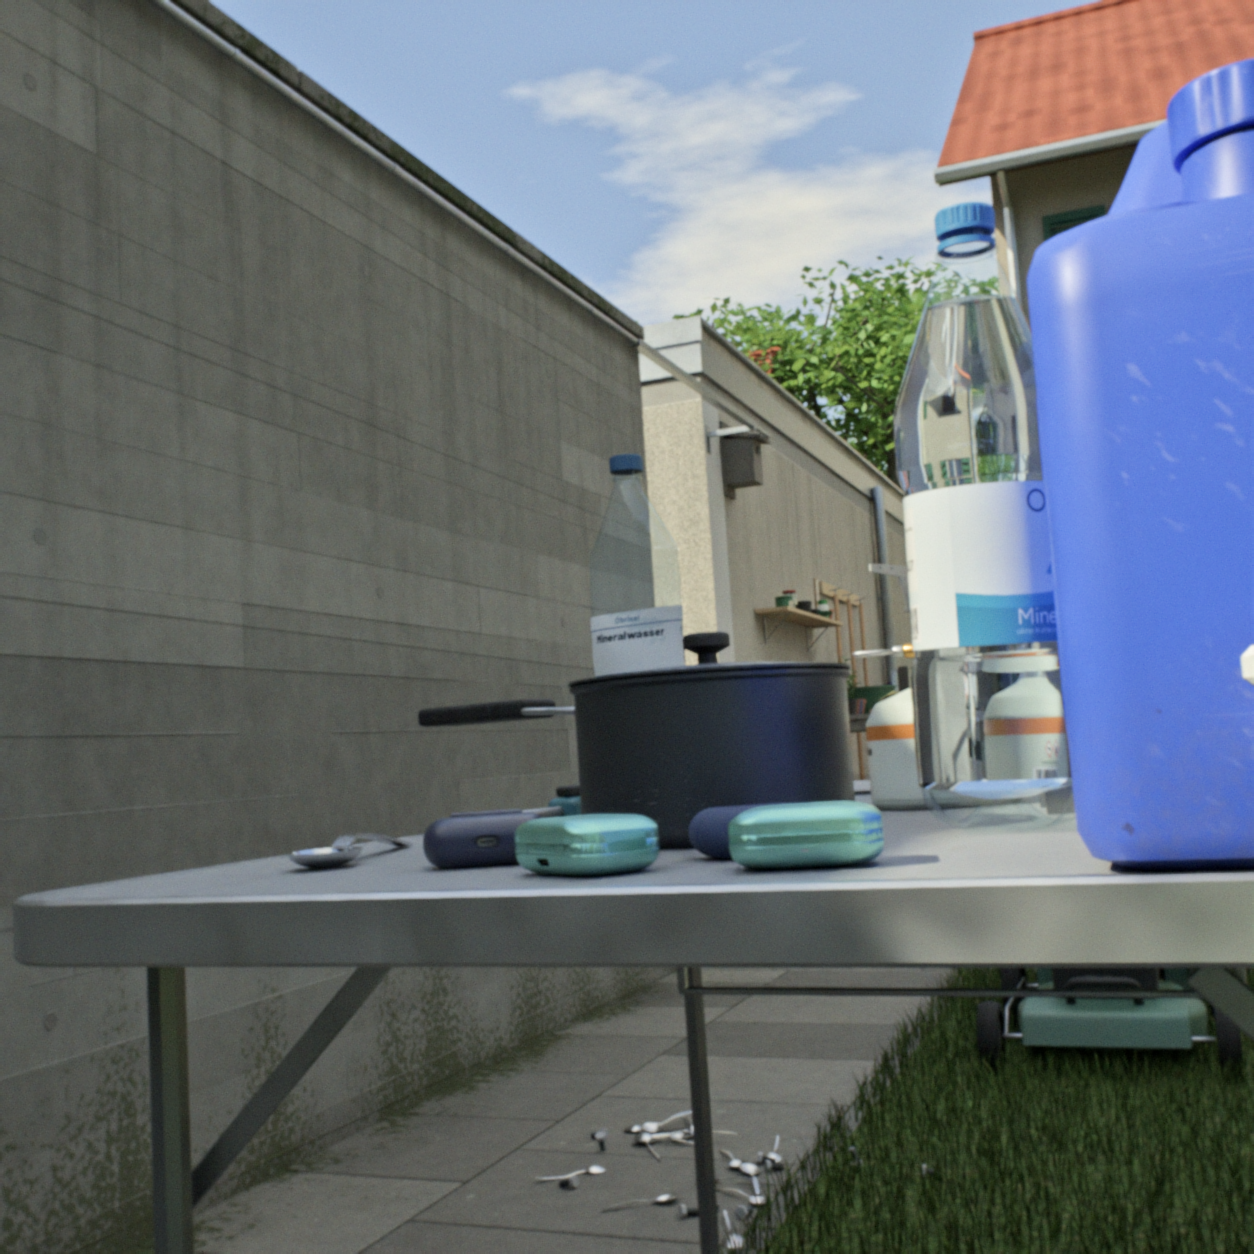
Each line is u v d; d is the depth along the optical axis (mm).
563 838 572
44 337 2192
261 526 2682
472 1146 2647
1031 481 676
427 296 3407
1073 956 456
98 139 2351
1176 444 452
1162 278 458
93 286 2307
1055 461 476
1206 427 449
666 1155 2511
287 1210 2328
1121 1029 2854
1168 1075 2727
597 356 4451
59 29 2287
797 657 7253
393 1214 2273
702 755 702
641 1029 3671
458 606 3410
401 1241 2141
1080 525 466
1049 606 676
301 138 2942
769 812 546
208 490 2540
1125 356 460
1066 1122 2448
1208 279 452
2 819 2026
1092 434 463
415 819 3123
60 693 2156
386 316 3208
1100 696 459
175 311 2499
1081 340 467
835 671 738
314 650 2812
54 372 2206
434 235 3471
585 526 4224
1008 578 671
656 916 512
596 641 1261
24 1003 2033
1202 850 444
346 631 2930
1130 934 450
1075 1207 1996
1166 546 451
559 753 3893
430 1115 2911
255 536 2661
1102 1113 2578
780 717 710
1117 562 457
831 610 7522
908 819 845
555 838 577
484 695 3497
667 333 6115
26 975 2041
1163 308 456
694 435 6070
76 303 2265
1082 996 517
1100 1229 1877
